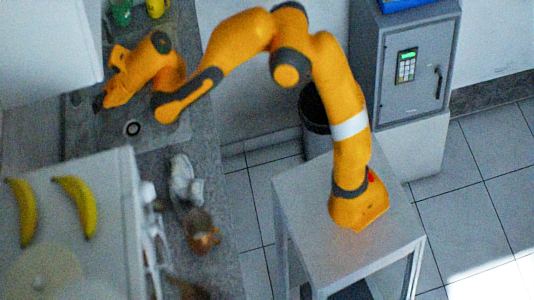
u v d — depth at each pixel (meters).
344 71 1.790
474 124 3.417
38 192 1.347
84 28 1.587
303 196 2.256
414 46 2.677
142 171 2.216
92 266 1.239
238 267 1.987
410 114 2.938
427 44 2.687
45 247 1.187
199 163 2.217
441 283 2.921
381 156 2.325
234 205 3.246
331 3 2.956
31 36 1.557
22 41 1.559
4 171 1.587
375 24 2.614
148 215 1.492
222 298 1.933
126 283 1.215
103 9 2.688
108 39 2.253
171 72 1.866
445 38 2.688
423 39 2.664
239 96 3.185
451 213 3.123
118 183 1.346
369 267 2.099
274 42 1.731
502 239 3.016
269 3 2.878
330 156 2.341
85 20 1.573
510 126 3.391
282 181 2.297
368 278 2.797
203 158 2.228
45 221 1.305
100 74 1.689
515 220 3.067
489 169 3.248
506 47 3.186
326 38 1.748
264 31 1.717
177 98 1.812
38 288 1.121
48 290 1.133
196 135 2.286
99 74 1.688
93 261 1.245
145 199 1.411
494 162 3.269
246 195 3.274
